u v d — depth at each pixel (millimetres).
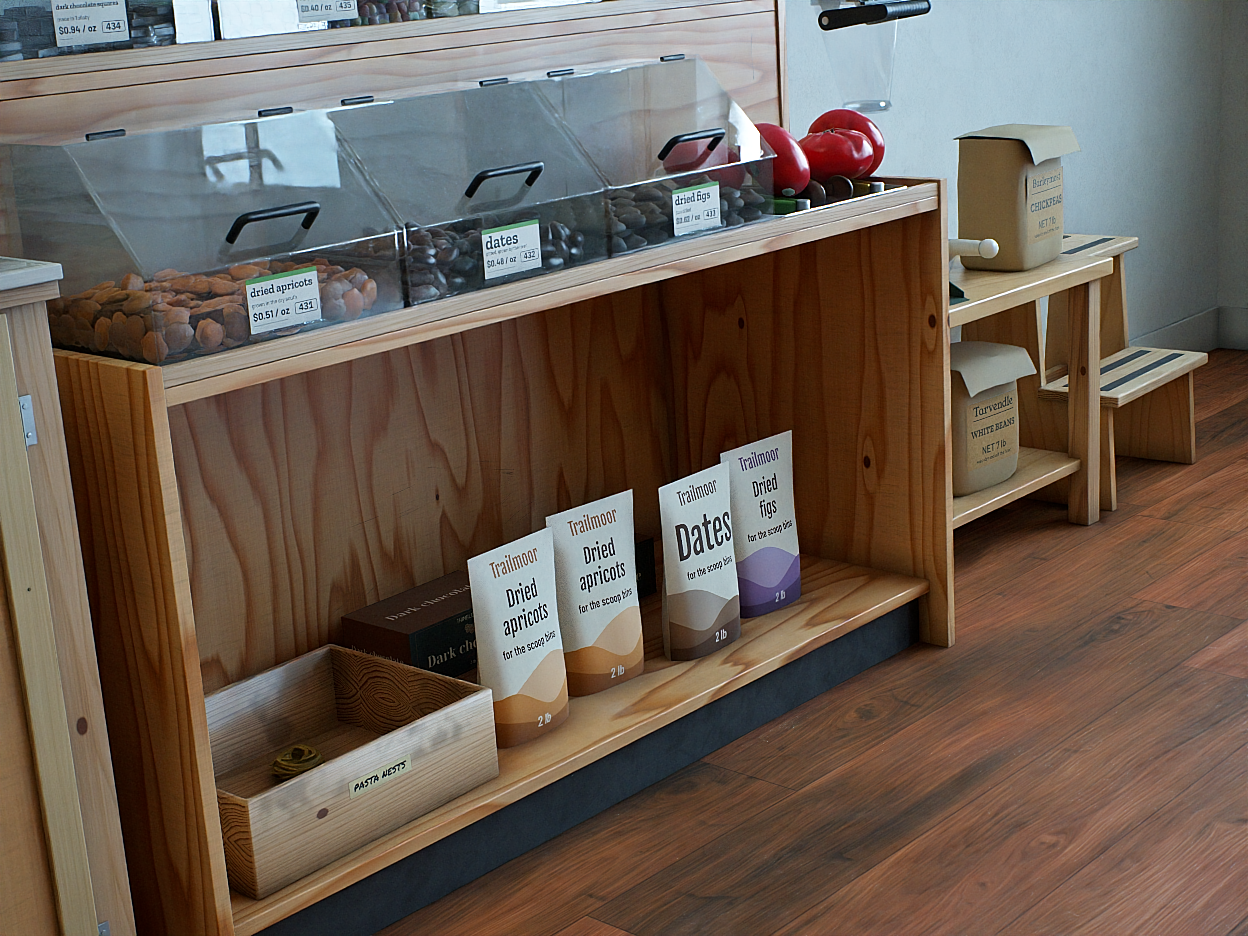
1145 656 2725
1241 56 4356
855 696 2650
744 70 2704
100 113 1958
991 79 3688
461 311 2001
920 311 2694
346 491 2598
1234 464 3614
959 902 2082
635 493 3040
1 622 1668
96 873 1791
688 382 3023
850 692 2665
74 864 1748
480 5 2362
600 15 2476
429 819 2132
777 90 2765
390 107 2239
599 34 2479
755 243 2347
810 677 2640
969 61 3624
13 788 1699
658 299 3017
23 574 1668
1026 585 3041
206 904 1873
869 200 2511
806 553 2943
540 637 2328
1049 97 3855
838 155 2552
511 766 2255
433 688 2256
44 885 1737
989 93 3690
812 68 3271
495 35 2345
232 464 2451
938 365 2695
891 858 2188
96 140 1807
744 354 2931
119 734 1908
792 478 2735
